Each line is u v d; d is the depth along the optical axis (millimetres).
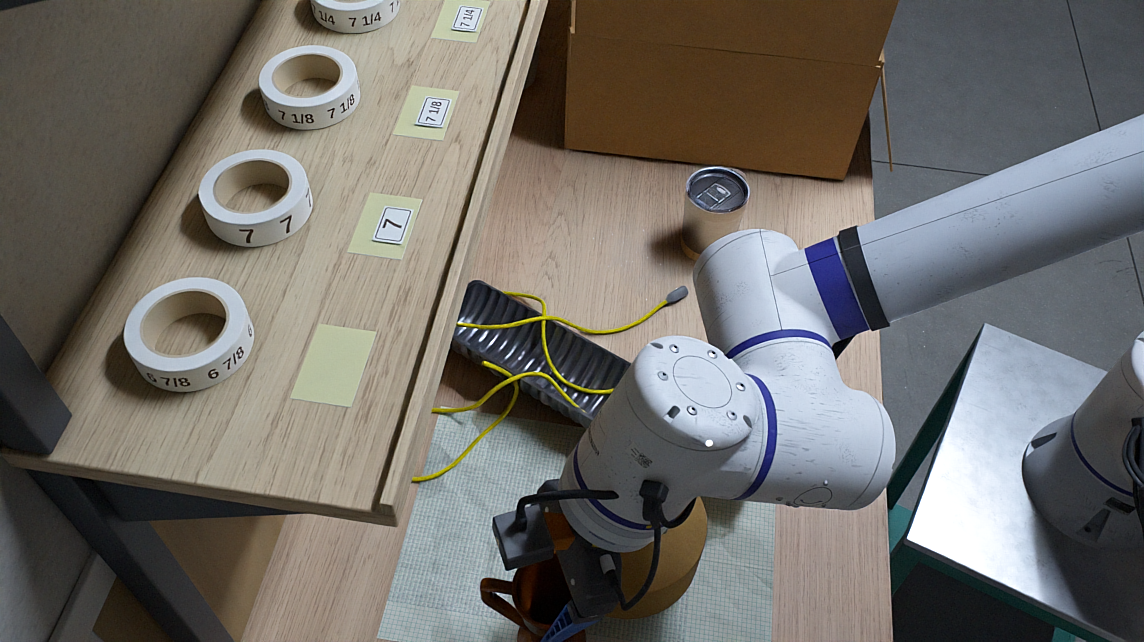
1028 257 777
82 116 640
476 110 793
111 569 745
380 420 616
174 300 647
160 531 825
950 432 1425
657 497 707
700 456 697
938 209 796
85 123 645
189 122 784
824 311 817
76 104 632
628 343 1296
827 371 790
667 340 731
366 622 1062
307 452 601
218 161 752
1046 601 1274
